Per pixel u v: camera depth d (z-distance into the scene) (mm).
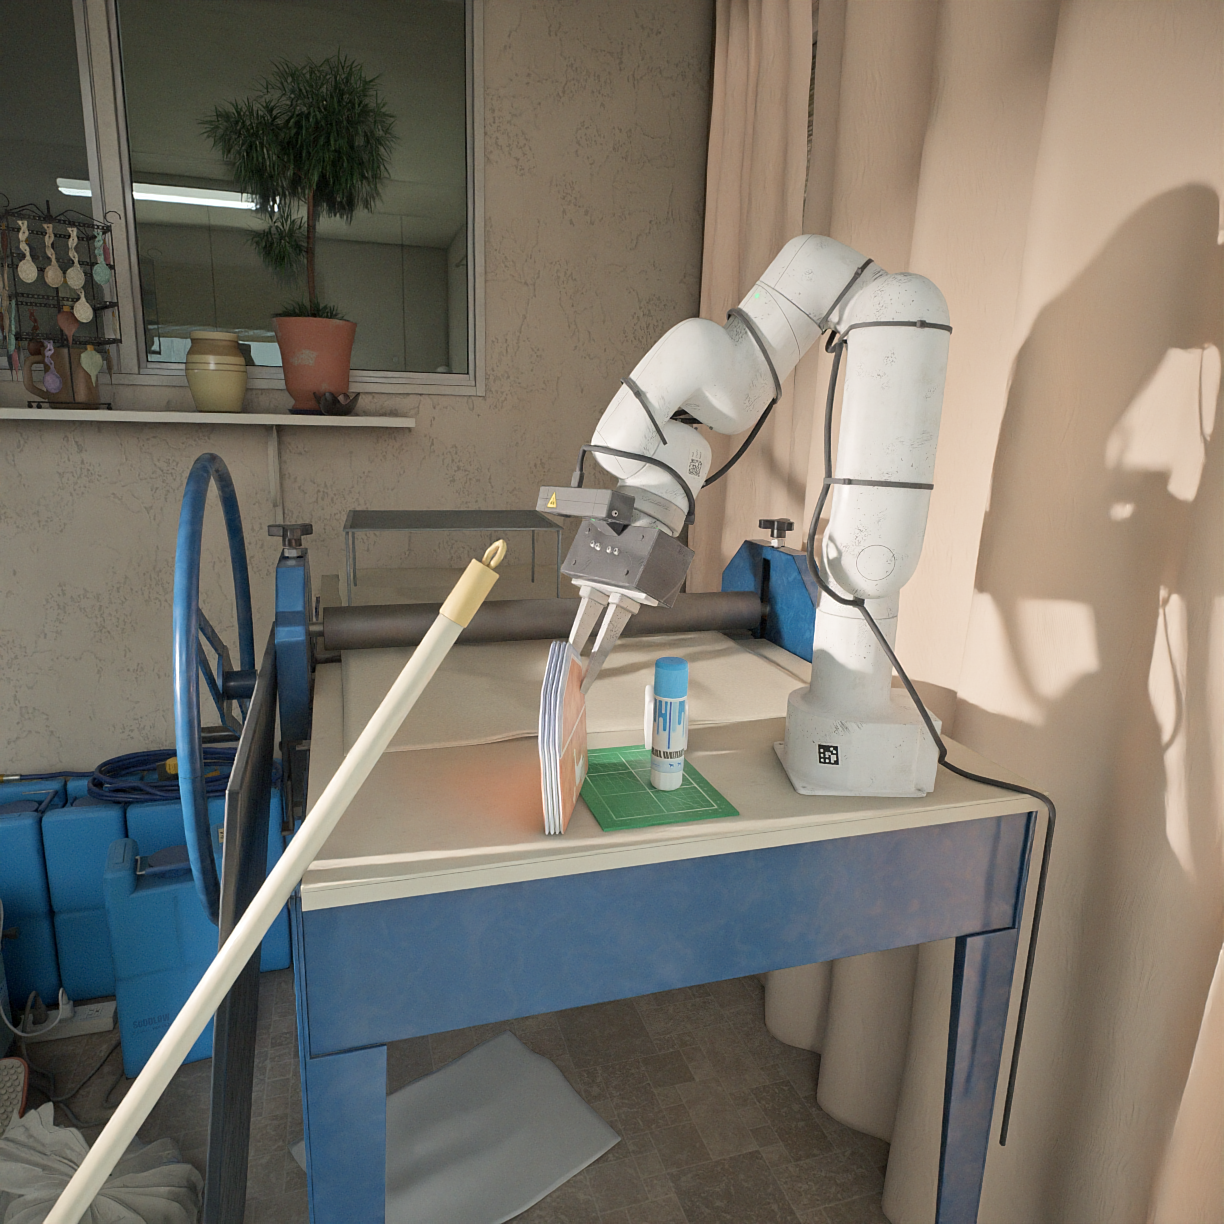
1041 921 1136
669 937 799
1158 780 903
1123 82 929
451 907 726
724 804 814
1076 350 994
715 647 1372
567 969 773
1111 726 1039
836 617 844
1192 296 922
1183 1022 909
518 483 2189
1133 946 943
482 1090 1620
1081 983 1091
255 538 2032
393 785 842
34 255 1583
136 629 1999
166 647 2027
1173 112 919
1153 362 964
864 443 710
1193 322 917
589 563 865
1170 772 887
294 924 683
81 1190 644
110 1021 1745
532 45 1977
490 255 2049
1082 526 1036
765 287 798
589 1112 1579
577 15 1992
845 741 840
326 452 2038
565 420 2191
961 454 1231
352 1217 758
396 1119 1551
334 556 2095
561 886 753
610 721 1029
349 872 683
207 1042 1671
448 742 950
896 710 871
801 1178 1455
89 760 2030
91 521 1923
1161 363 957
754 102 1719
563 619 1320
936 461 1243
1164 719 892
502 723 1005
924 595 1286
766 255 1701
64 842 1750
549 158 2042
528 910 748
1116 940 972
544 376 2149
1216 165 893
